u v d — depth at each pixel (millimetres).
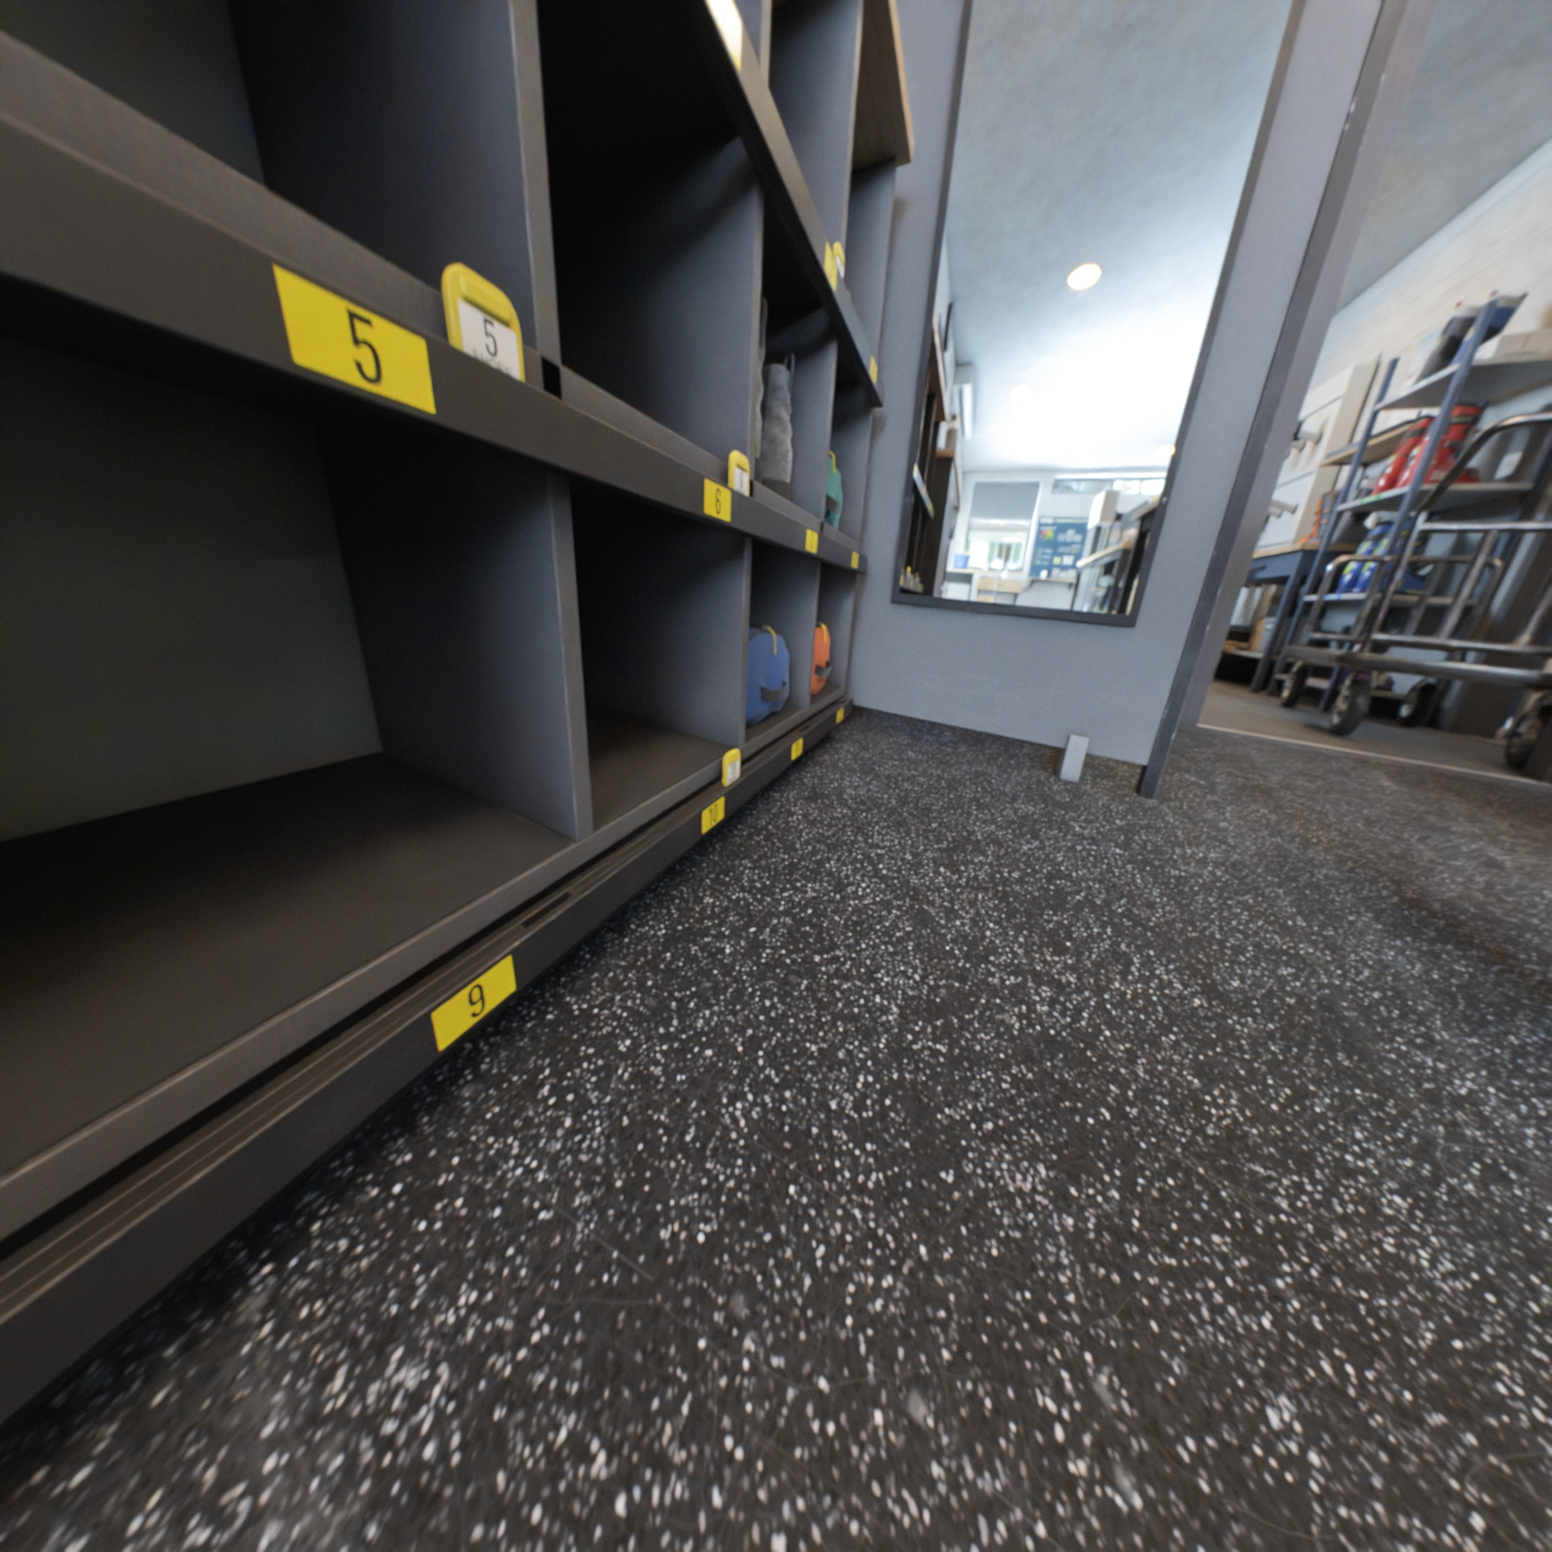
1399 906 658
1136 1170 305
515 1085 318
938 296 939
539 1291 229
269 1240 236
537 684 346
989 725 1098
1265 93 693
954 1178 291
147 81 309
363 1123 284
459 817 385
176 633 357
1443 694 2326
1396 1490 198
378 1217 248
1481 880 762
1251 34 687
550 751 357
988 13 812
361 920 268
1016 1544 178
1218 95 714
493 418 233
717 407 524
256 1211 241
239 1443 183
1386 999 479
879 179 861
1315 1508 192
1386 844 867
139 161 143
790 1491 184
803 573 816
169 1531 165
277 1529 167
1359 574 2556
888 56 689
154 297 137
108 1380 193
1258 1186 303
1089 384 862
